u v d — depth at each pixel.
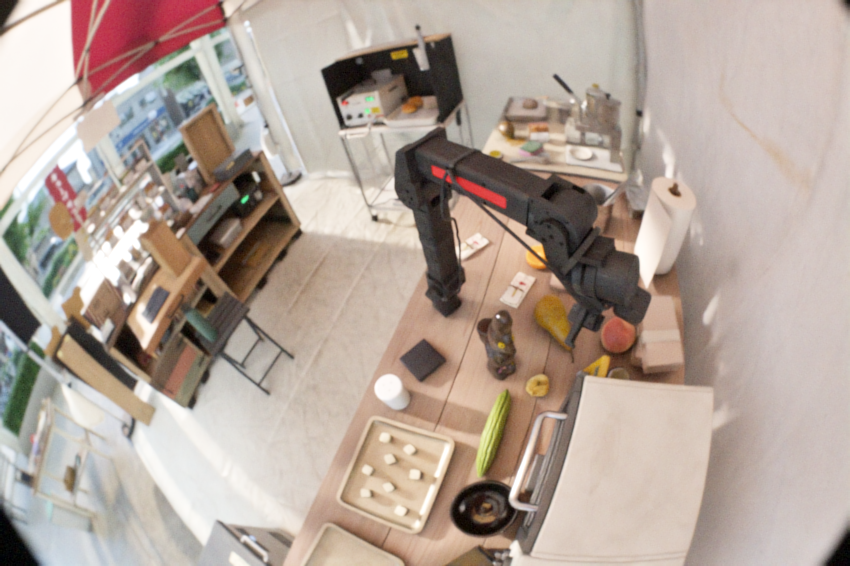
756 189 0.377
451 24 1.471
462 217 1.017
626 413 0.343
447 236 0.600
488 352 0.600
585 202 0.331
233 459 1.213
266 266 2.059
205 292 1.969
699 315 0.667
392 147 2.309
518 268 0.841
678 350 0.504
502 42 1.496
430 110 1.653
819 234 0.171
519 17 1.327
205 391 1.533
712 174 0.598
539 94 1.648
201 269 1.157
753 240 0.402
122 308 1.068
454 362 0.702
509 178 0.371
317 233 2.312
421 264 1.894
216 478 1.123
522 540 0.286
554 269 0.362
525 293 0.777
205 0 1.276
